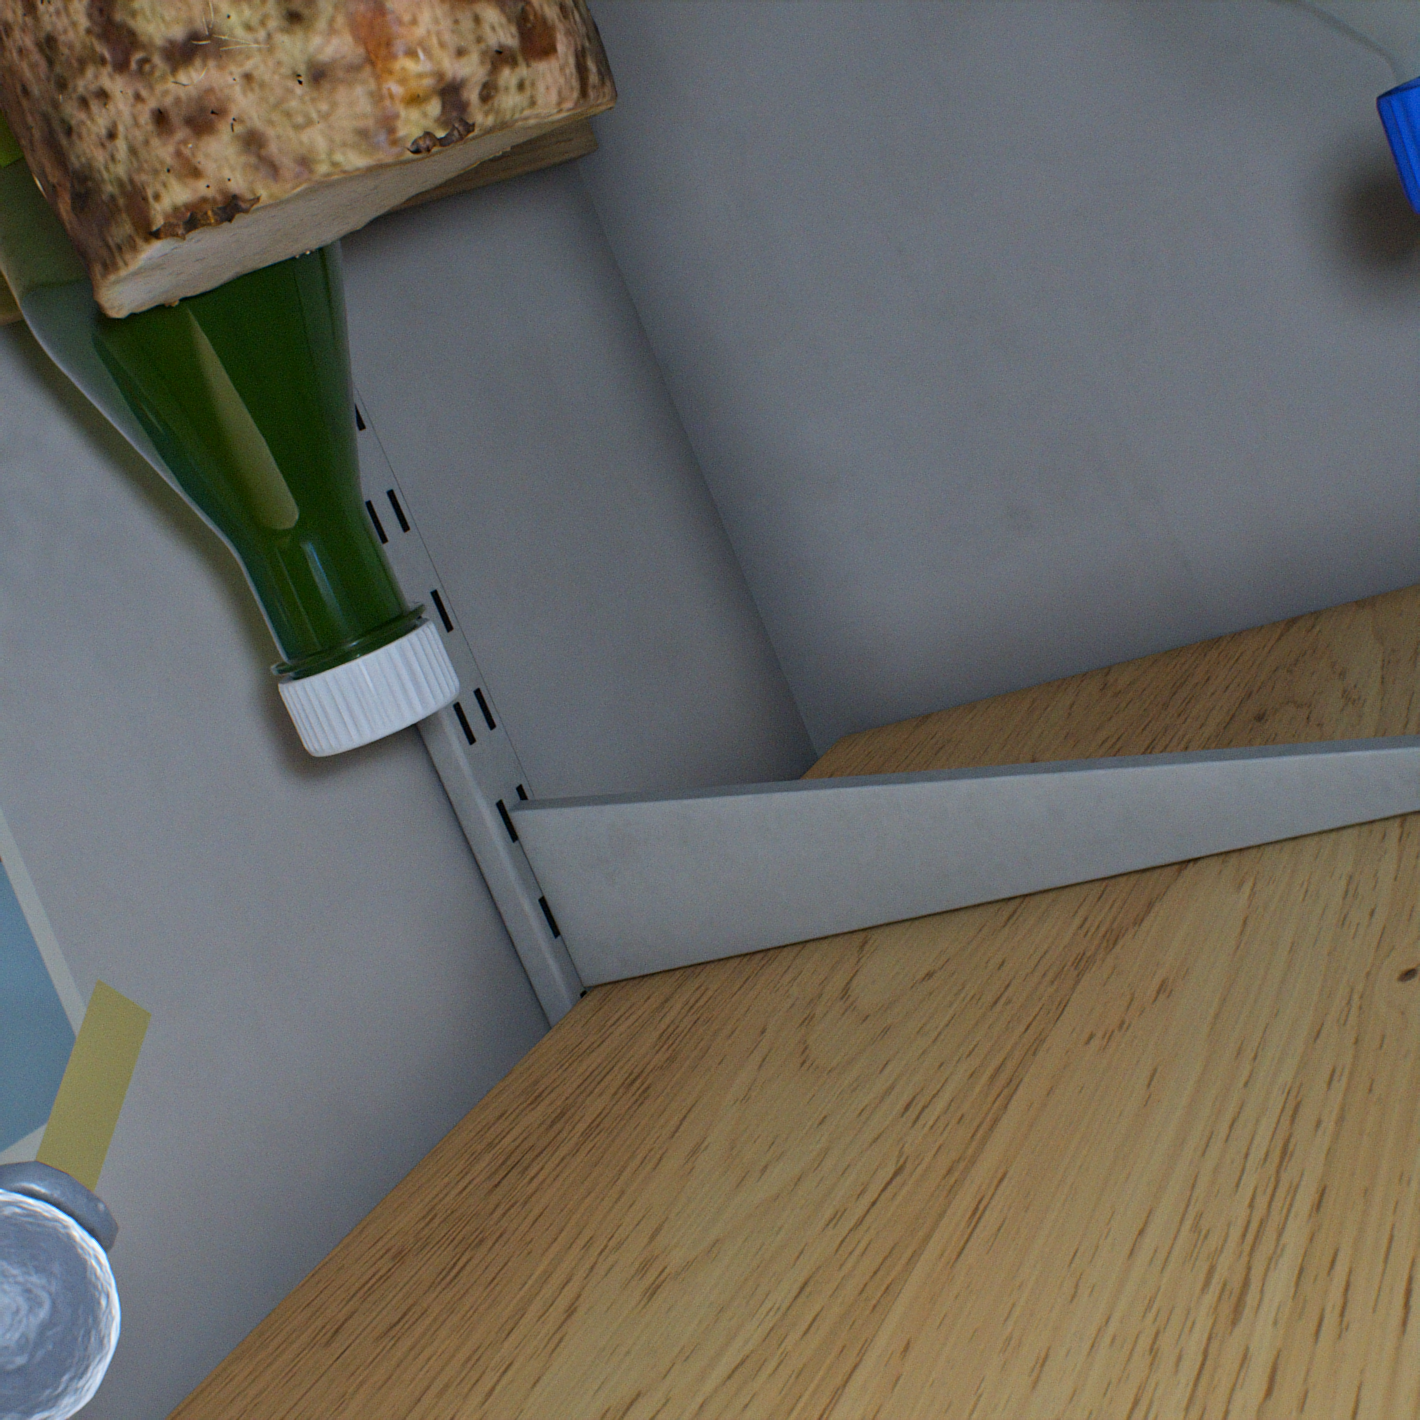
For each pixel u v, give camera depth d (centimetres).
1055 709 73.9
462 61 30.0
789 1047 53.6
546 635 69.9
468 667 63.7
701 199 77.5
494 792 63.3
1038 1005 50.0
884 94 73.4
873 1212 43.3
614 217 79.2
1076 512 75.8
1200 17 68.3
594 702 71.3
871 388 77.3
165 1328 49.8
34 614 51.7
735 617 80.8
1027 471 76.0
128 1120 50.4
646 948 63.1
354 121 29.6
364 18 29.4
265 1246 53.0
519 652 68.4
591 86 32.1
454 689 42.4
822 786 59.0
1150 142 70.3
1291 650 69.5
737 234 77.4
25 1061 48.0
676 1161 49.6
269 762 57.4
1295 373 70.9
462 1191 53.0
